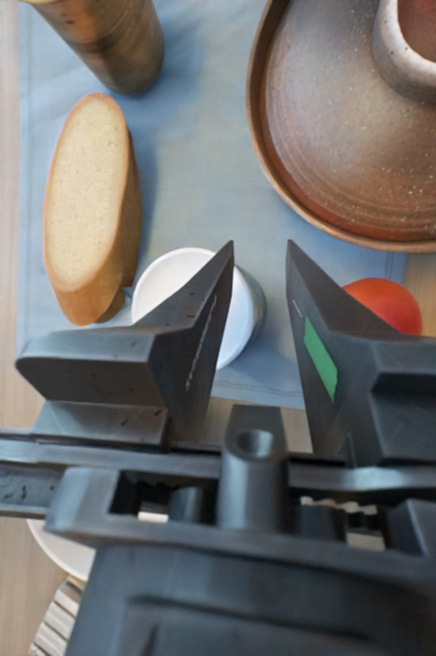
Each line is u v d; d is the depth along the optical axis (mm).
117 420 65
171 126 234
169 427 67
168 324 79
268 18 157
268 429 52
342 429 66
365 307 79
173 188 236
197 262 147
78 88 247
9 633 291
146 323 80
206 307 88
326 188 151
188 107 230
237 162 225
